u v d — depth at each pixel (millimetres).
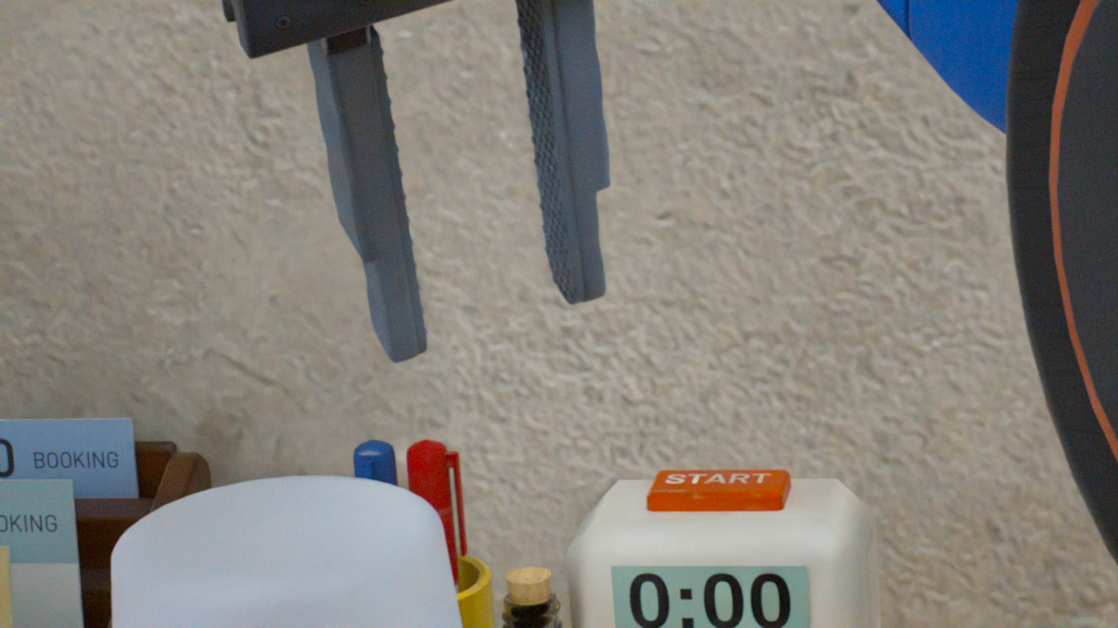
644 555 948
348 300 1112
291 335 1121
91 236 1125
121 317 1132
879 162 1059
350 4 826
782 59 1055
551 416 1110
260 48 823
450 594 932
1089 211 360
